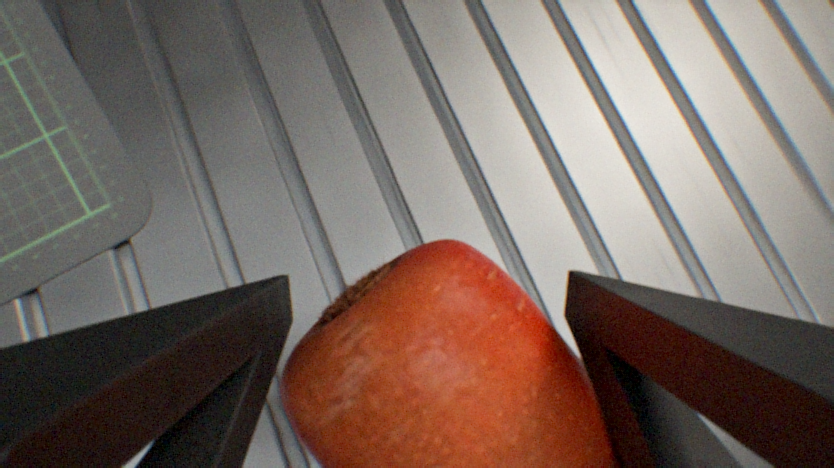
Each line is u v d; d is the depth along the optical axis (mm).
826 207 375
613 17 397
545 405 103
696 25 402
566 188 367
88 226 321
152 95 349
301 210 350
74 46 353
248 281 323
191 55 359
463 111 366
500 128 365
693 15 405
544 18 392
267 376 111
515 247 345
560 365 109
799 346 69
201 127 346
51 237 317
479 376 99
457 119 364
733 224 362
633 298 95
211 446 92
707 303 90
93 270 316
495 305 106
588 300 111
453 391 98
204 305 95
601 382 107
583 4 398
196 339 81
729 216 363
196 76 355
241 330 97
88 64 350
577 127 370
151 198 330
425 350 98
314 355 105
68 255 315
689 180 367
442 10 386
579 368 114
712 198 365
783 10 413
